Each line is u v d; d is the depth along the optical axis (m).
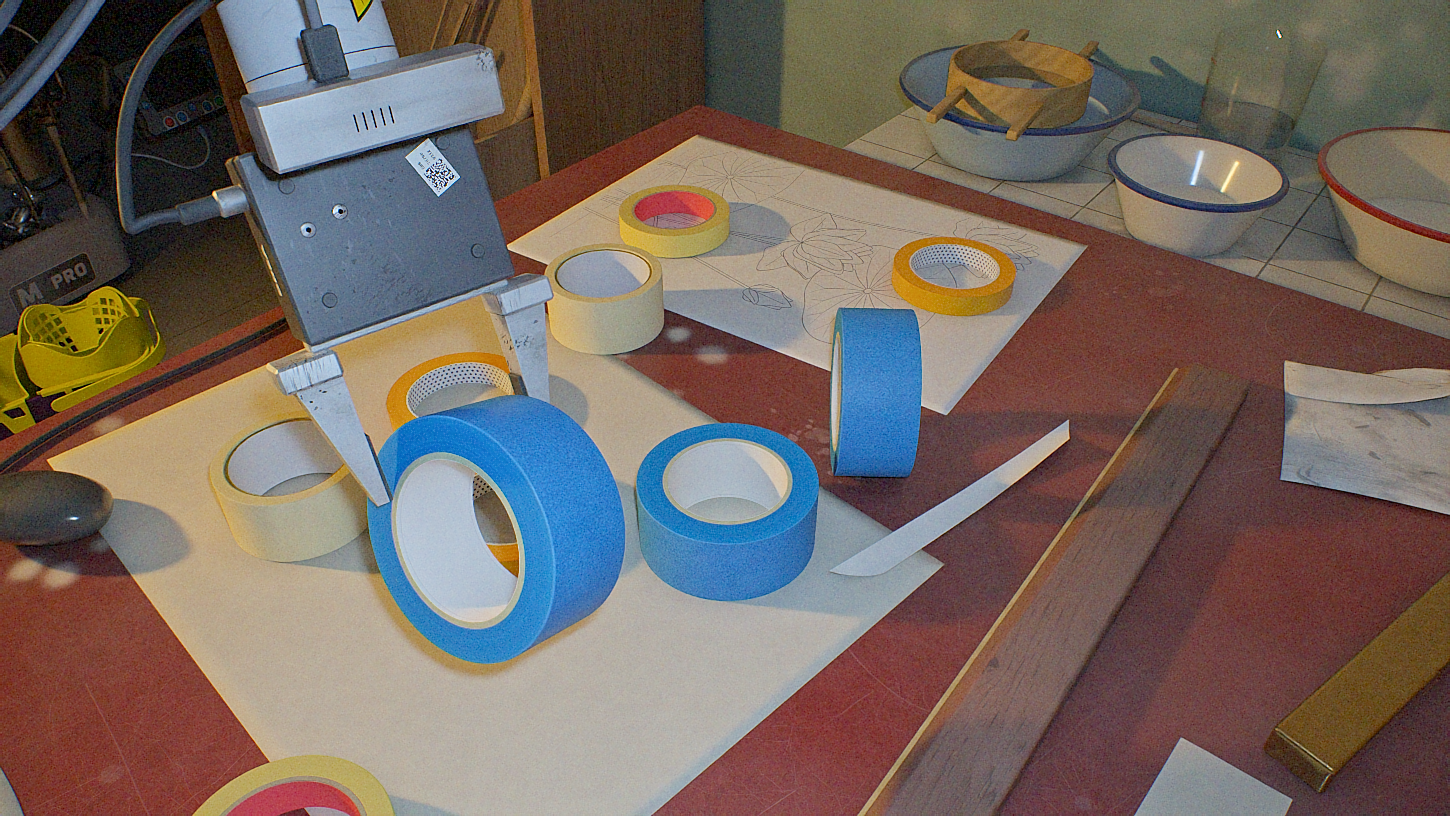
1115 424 0.796
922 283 0.919
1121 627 0.641
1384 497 0.727
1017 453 0.770
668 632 0.638
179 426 0.794
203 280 2.513
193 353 0.870
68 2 4.221
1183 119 1.386
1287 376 0.839
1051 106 1.179
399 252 0.452
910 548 0.692
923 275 0.967
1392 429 0.783
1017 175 1.216
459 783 0.558
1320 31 1.237
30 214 2.371
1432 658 0.594
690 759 0.569
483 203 0.467
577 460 0.470
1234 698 0.600
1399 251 1.009
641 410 0.810
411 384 0.804
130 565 0.681
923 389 0.831
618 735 0.581
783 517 0.644
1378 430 0.783
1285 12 1.251
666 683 0.609
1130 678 0.611
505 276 0.478
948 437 0.784
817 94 1.732
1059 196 1.203
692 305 0.927
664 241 0.980
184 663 0.620
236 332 0.895
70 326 1.803
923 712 0.593
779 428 0.793
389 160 0.444
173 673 0.614
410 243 0.454
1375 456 0.762
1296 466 0.755
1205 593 0.663
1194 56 1.339
